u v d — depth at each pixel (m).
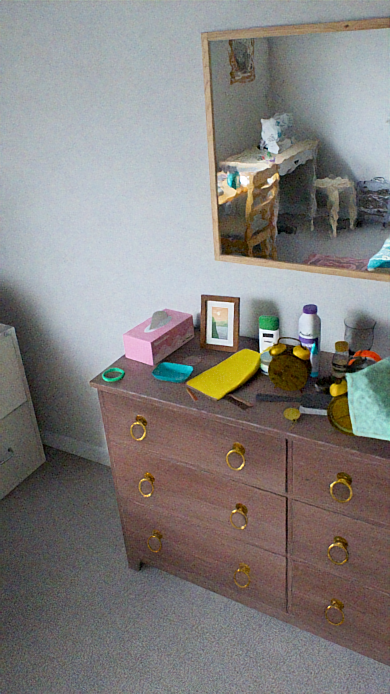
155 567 2.123
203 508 1.836
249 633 1.932
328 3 1.462
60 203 2.186
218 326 1.912
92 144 1.998
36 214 2.272
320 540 1.647
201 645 1.907
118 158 1.971
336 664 1.819
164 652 1.895
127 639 1.945
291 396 1.665
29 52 1.961
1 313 2.649
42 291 2.449
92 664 1.877
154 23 1.704
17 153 2.183
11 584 2.177
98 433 2.686
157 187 1.945
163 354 1.905
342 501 1.498
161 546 1.996
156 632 1.960
